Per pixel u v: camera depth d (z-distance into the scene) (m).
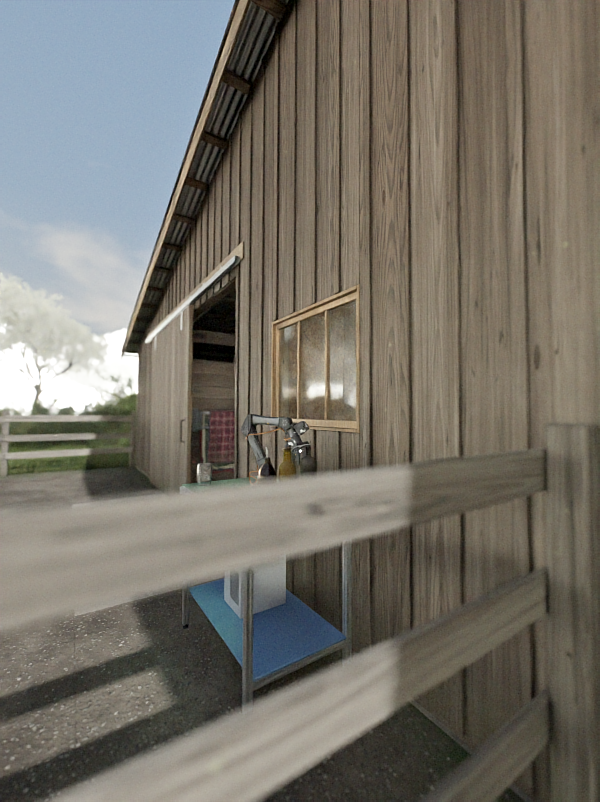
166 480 5.508
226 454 5.674
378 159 1.902
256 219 3.170
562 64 1.187
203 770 0.503
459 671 1.426
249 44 3.027
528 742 1.000
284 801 1.224
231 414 5.762
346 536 0.657
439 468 0.813
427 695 1.570
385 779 1.299
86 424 12.987
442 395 1.541
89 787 0.442
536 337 1.235
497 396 1.343
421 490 0.776
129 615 2.336
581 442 1.015
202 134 3.535
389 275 1.816
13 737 1.459
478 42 1.439
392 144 1.820
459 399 1.459
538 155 1.243
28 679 1.775
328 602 2.177
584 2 1.123
